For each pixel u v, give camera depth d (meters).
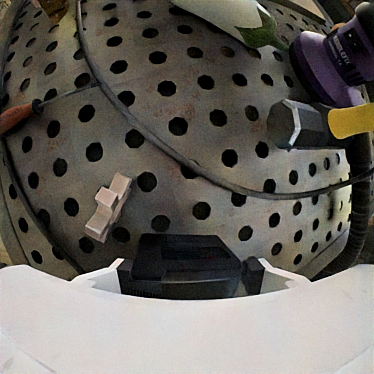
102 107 0.120
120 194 0.104
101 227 0.088
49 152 0.115
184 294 0.078
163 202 0.139
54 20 0.081
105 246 0.135
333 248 0.196
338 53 0.084
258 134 0.148
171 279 0.079
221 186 0.141
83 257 0.132
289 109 0.104
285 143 0.120
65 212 0.125
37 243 0.121
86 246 0.193
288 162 0.157
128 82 0.121
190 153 0.139
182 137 0.136
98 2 0.094
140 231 0.139
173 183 0.139
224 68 0.134
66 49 0.101
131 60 0.118
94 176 0.127
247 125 0.145
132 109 0.126
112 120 0.124
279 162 0.155
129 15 0.107
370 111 0.059
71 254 0.129
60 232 0.125
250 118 0.363
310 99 0.156
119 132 0.126
